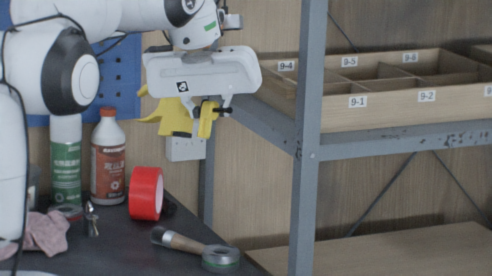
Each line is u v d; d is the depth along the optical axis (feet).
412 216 10.234
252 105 8.603
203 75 6.993
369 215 10.054
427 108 8.273
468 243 9.545
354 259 9.137
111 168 8.566
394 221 10.173
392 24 9.634
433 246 9.454
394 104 8.156
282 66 8.937
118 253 7.807
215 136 9.273
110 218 8.409
